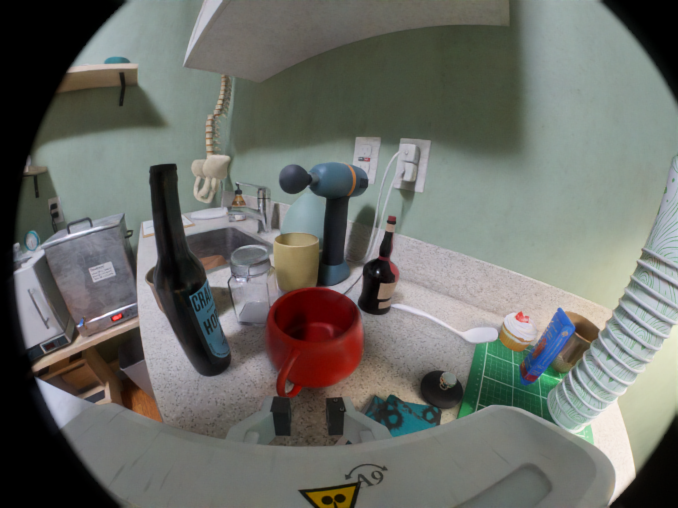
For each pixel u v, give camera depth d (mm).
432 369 234
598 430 92
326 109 470
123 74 218
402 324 318
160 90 445
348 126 451
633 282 91
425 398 190
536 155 255
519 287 323
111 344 507
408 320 329
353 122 440
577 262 252
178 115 586
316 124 502
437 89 313
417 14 222
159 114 504
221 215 782
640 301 75
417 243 426
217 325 172
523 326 249
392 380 216
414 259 440
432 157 368
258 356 217
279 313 223
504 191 310
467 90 282
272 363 183
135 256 623
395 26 276
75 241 231
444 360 250
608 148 161
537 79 198
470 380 213
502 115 265
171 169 104
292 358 152
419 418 162
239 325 257
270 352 180
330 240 380
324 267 398
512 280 328
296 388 172
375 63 356
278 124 590
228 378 176
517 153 275
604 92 123
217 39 257
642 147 108
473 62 251
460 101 299
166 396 123
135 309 472
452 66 276
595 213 212
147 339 174
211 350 161
